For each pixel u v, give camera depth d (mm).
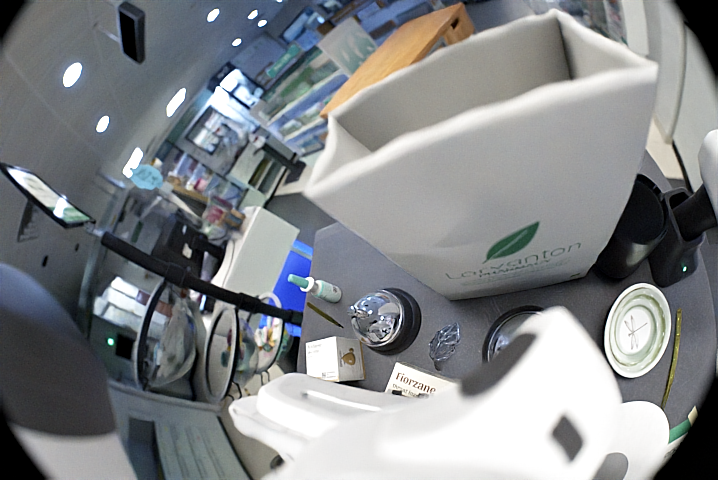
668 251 61
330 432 55
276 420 90
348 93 961
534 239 112
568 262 134
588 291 147
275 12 4715
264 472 1187
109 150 1936
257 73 5975
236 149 3350
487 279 176
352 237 450
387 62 871
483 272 162
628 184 55
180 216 1910
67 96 576
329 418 88
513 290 210
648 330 65
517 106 55
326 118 1093
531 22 63
